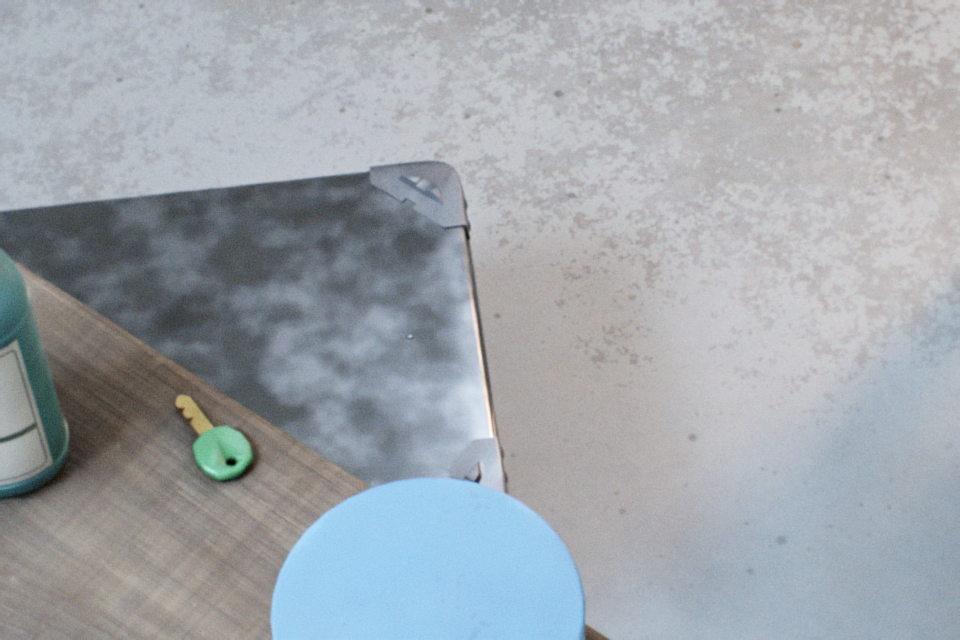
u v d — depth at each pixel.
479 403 2.354
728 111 3.005
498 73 3.048
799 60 3.048
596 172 2.957
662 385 2.783
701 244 2.893
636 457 2.730
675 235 2.901
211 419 1.274
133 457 1.263
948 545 2.658
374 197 2.497
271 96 3.036
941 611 2.613
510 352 2.813
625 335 2.823
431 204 2.487
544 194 2.940
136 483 1.254
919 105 3.003
